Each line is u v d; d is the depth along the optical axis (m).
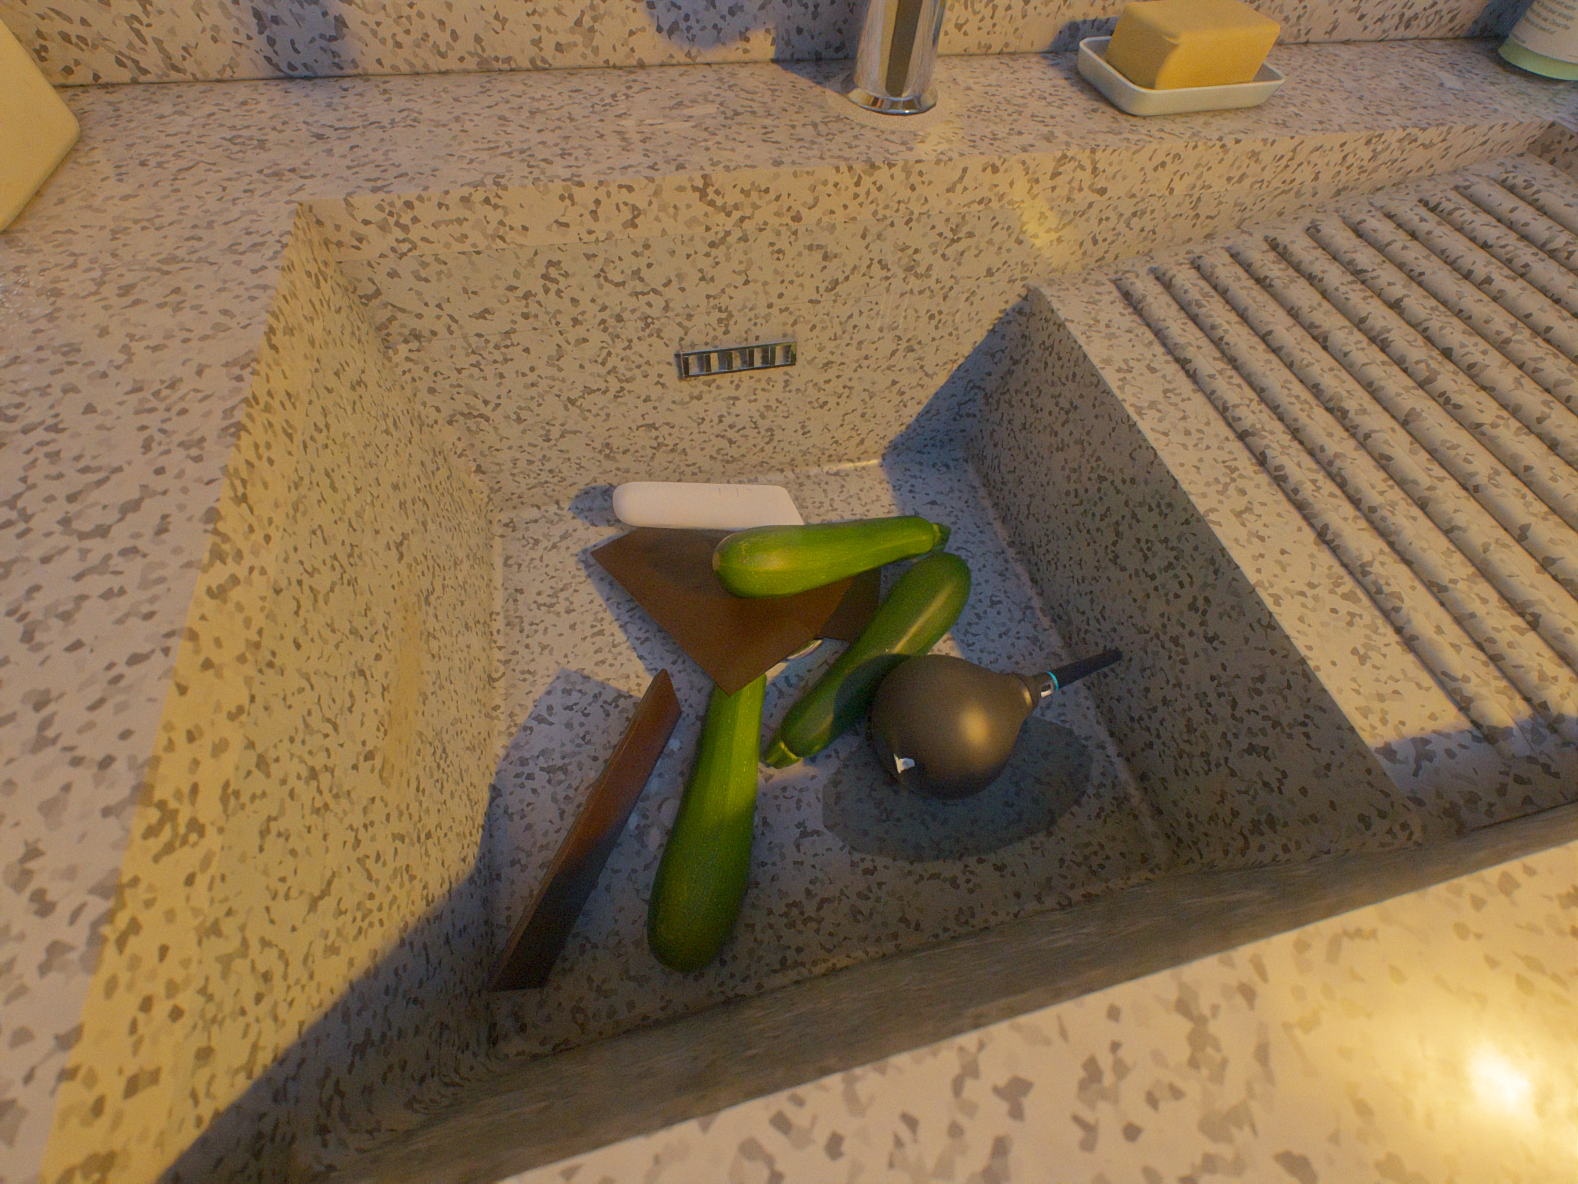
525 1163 0.132
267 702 0.207
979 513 0.524
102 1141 0.132
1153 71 0.372
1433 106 0.416
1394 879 0.187
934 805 0.400
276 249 0.270
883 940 0.359
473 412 0.411
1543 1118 0.137
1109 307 0.411
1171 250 0.429
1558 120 0.416
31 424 0.213
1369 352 0.367
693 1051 0.223
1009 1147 0.130
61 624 0.177
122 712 0.166
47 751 0.160
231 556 0.203
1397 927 0.156
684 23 0.367
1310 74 0.433
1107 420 0.382
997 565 0.498
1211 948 0.159
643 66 0.381
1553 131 0.418
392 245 0.315
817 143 0.344
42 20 0.308
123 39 0.320
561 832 0.379
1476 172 0.427
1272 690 0.305
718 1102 0.139
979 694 0.345
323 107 0.335
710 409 0.456
